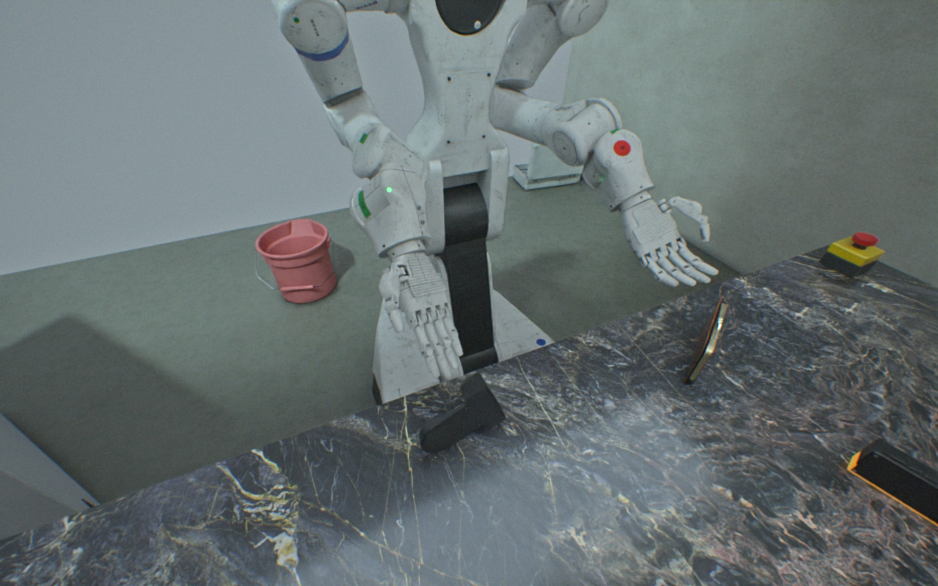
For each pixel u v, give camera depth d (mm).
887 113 1374
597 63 2540
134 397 1455
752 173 1843
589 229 2389
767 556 432
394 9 550
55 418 1388
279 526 459
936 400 587
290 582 416
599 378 624
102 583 417
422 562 430
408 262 517
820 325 713
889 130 1381
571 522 460
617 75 2417
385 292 460
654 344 680
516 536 449
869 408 577
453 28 588
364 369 1551
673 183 2256
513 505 475
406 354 1118
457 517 465
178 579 419
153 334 1712
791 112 1635
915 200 1368
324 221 2490
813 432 548
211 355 1614
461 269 899
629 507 473
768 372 631
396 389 1024
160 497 486
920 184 1346
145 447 1300
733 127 1866
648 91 2244
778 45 1614
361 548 441
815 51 1509
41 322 1777
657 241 626
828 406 580
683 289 1929
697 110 2007
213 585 415
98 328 1744
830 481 495
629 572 421
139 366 1571
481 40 607
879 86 1374
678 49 2012
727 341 684
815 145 1590
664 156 2263
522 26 736
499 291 1927
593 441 540
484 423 538
